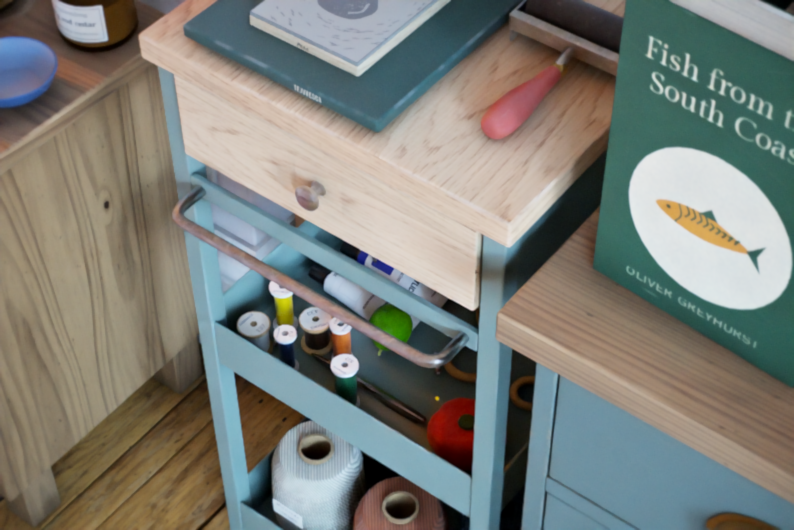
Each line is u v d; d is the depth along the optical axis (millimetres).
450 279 1109
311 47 1118
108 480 1821
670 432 970
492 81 1125
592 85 1121
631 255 1001
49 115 1431
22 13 1541
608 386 982
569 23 1126
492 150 1072
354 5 1144
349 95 1091
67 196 1521
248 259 1202
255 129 1152
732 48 839
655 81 895
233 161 1199
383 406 1403
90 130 1504
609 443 1065
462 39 1134
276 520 1662
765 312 941
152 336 1765
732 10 852
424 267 1121
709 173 907
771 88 835
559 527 1174
